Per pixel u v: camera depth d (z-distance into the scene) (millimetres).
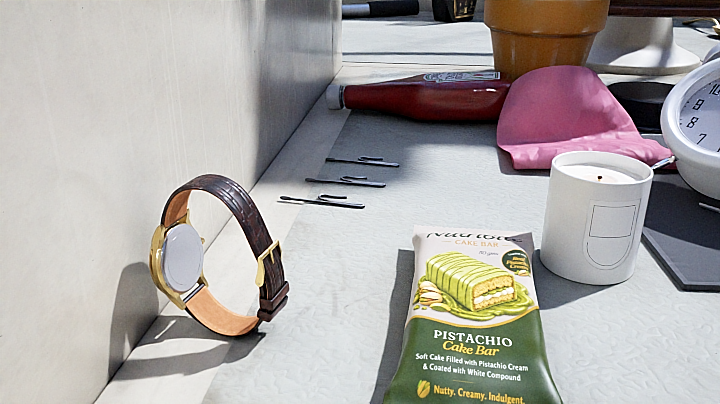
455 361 276
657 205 483
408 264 405
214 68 424
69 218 262
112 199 297
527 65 724
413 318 308
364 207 487
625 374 306
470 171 561
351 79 903
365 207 487
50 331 253
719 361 316
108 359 301
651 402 288
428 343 286
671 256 407
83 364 279
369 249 424
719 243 425
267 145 569
